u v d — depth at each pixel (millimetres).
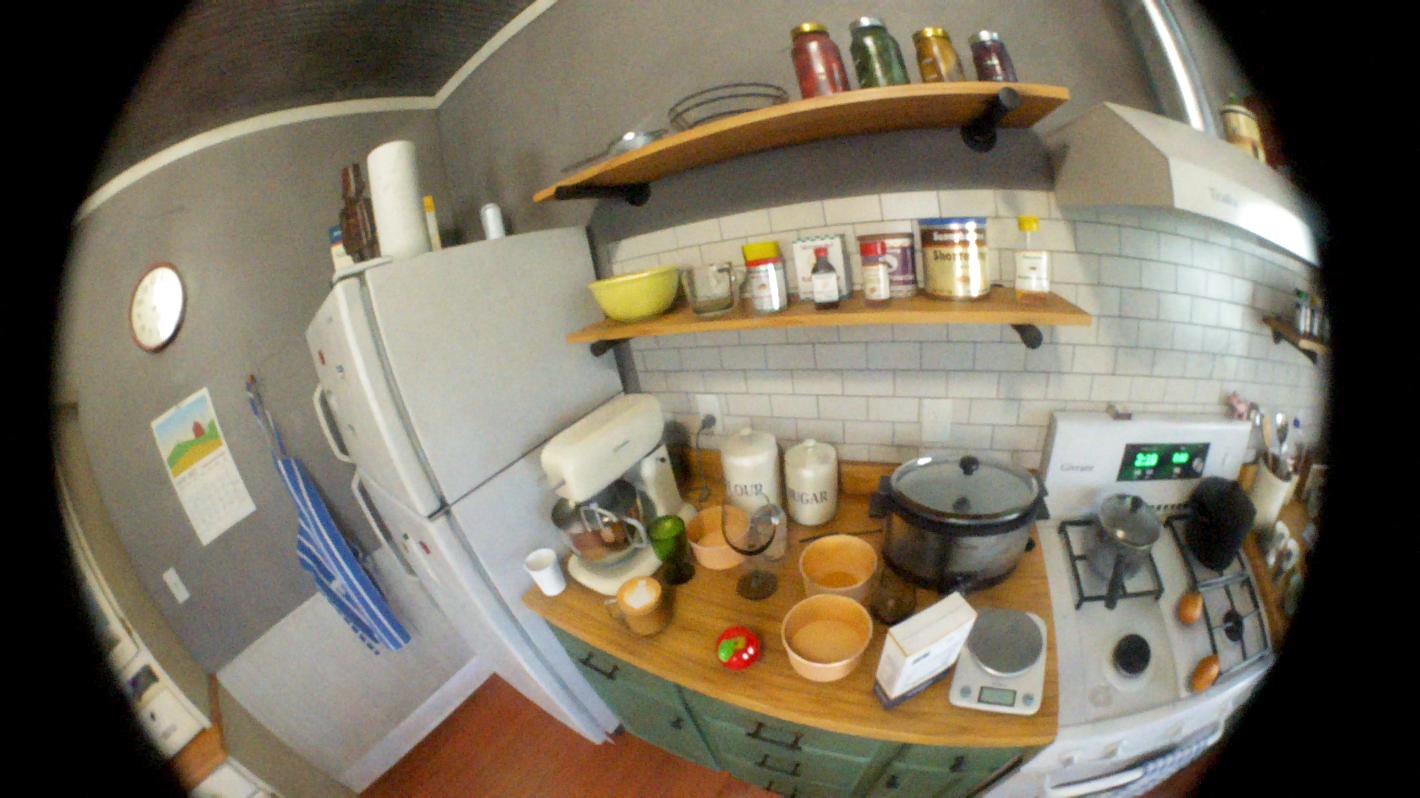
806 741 532
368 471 879
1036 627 430
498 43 919
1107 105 210
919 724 393
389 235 630
